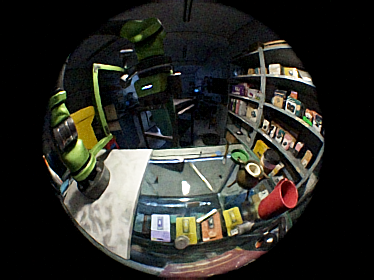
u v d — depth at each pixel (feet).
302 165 0.678
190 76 23.482
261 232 0.181
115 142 4.914
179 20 1.810
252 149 3.364
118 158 1.042
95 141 2.559
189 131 8.632
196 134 8.042
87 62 2.194
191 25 2.413
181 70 18.507
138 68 0.309
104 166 0.708
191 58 10.176
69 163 0.272
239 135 4.551
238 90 3.793
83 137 1.833
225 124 5.853
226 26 1.781
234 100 4.389
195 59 10.594
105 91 6.600
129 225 0.349
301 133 1.066
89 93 4.918
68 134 0.279
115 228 0.274
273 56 0.878
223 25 1.769
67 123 0.264
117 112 4.259
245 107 3.836
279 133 1.746
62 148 0.207
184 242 0.226
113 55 3.628
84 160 0.451
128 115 5.487
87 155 0.516
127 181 0.735
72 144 0.349
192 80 24.168
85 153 0.489
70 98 2.412
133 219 0.429
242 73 3.066
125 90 12.466
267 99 2.285
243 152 1.060
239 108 4.075
